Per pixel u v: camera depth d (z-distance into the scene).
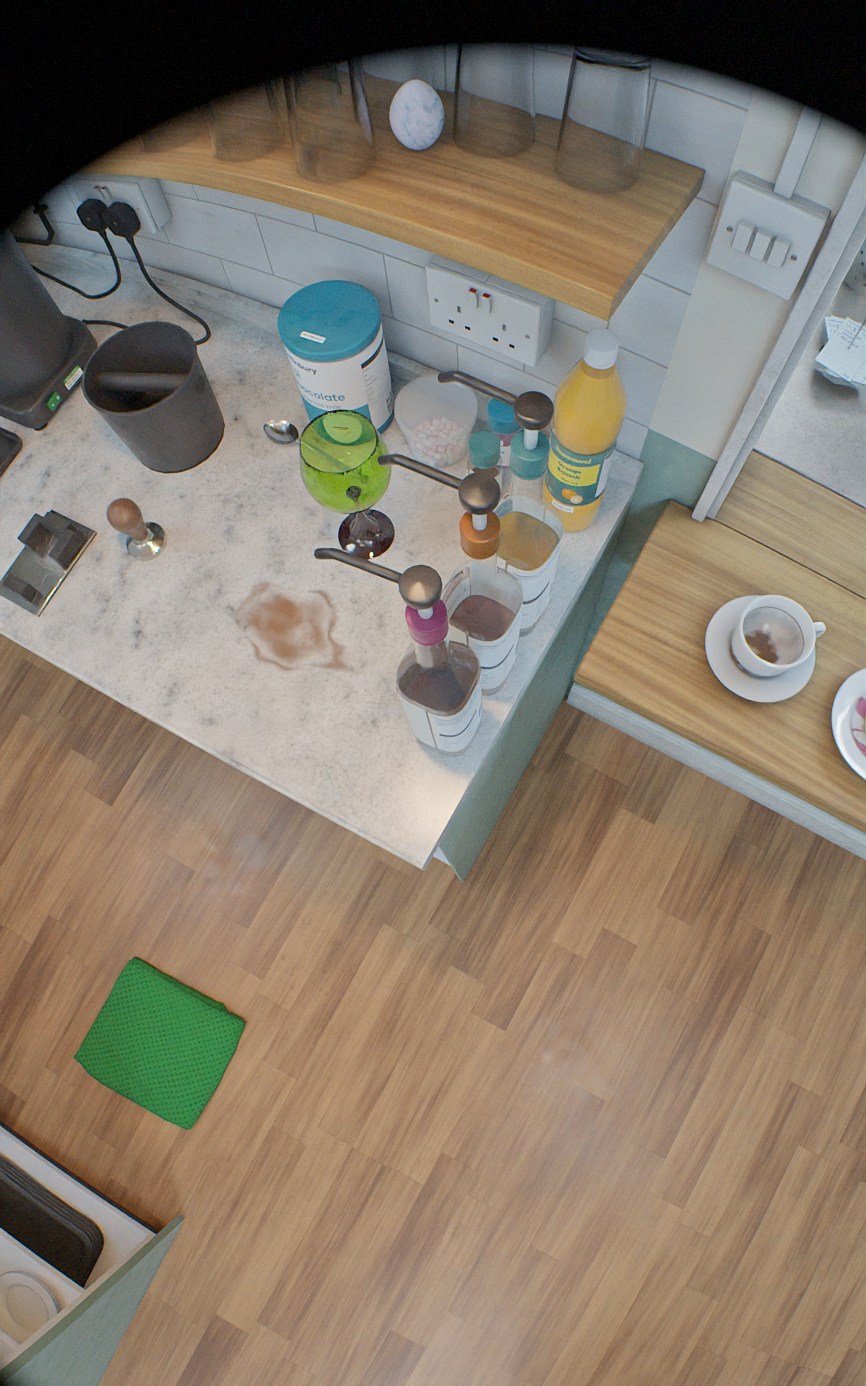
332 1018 1.633
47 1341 0.944
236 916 1.672
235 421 0.914
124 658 0.847
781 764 0.839
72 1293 1.139
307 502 0.892
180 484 0.894
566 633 1.025
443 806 0.820
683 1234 1.556
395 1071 1.614
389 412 0.892
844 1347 1.504
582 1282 1.532
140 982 1.602
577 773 1.757
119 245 0.901
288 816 1.720
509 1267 1.535
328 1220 1.546
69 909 1.664
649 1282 1.534
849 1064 1.636
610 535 0.917
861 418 0.940
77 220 0.865
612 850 1.722
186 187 0.738
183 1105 1.547
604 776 1.757
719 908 1.701
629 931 1.686
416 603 0.485
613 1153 1.589
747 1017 1.654
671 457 0.837
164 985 1.599
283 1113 1.589
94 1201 1.428
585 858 1.717
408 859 0.808
